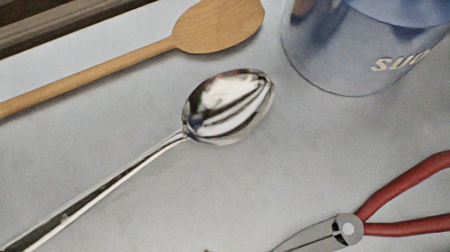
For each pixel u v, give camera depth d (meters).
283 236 0.350
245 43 0.396
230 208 0.356
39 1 0.640
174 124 0.374
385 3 0.267
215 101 0.376
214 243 0.348
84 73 0.372
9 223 0.349
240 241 0.348
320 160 0.368
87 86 0.382
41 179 0.359
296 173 0.364
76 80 0.371
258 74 0.371
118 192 0.358
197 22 0.393
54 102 0.378
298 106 0.381
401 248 0.349
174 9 0.405
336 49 0.319
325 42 0.321
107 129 0.372
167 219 0.352
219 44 0.388
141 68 0.388
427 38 0.287
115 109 0.377
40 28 0.430
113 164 0.364
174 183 0.360
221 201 0.357
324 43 0.323
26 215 0.351
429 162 0.357
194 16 0.393
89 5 0.438
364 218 0.345
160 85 0.384
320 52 0.336
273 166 0.366
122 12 0.456
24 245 0.341
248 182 0.362
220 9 0.396
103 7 0.439
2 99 0.378
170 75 0.387
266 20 0.403
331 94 0.384
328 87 0.376
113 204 0.355
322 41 0.323
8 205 0.353
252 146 0.370
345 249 0.348
